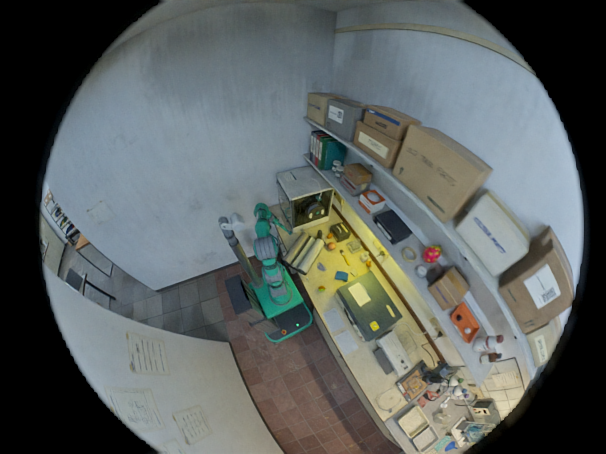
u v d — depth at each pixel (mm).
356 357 943
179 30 351
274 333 1546
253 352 1590
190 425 351
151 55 373
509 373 291
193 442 255
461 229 482
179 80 614
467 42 217
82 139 357
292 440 923
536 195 263
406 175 626
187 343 858
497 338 377
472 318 574
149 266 1484
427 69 459
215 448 322
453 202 464
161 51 396
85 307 221
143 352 437
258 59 752
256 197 1639
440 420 477
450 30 228
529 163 258
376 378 838
